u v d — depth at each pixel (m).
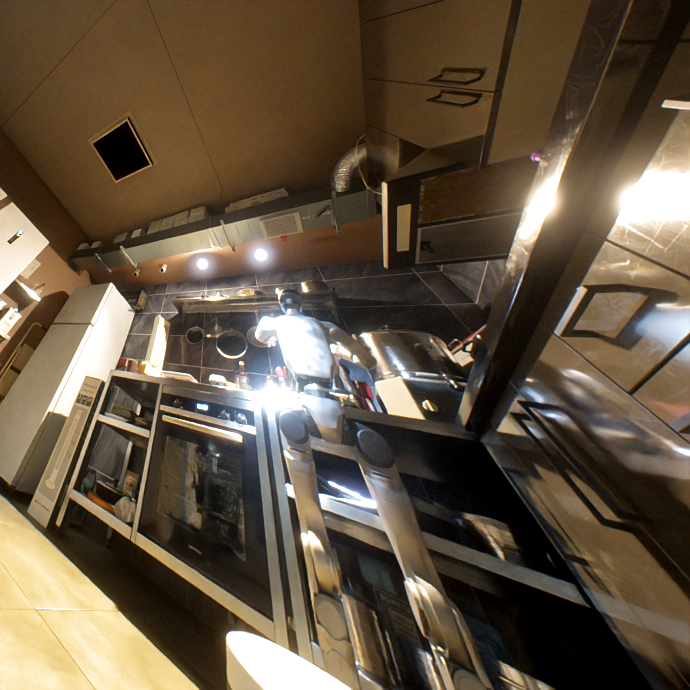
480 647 0.725
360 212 1.672
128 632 0.734
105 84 2.274
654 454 0.362
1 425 1.861
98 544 1.399
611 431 0.409
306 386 0.901
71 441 1.523
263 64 1.799
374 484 0.676
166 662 0.687
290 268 2.348
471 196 0.903
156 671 0.633
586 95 0.293
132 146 2.549
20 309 2.641
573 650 0.725
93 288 2.864
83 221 3.710
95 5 1.907
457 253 1.050
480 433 0.787
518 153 0.744
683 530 0.356
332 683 0.154
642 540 0.414
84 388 1.802
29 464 1.553
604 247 0.346
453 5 0.717
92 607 0.767
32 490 1.528
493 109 0.703
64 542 1.172
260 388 1.686
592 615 0.690
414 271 1.769
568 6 0.560
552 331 0.455
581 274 0.383
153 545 0.995
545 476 0.576
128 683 0.551
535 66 0.629
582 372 0.426
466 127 0.796
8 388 2.253
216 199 2.679
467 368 1.172
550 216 0.372
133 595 0.991
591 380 0.415
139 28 1.908
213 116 2.143
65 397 1.894
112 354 2.471
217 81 1.964
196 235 2.316
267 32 1.681
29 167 3.274
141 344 2.578
